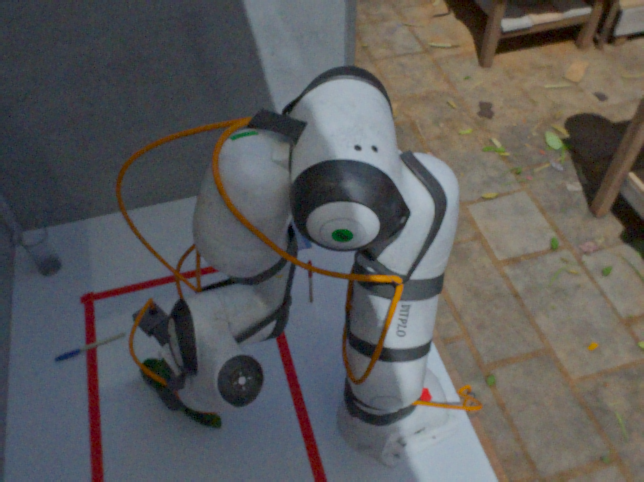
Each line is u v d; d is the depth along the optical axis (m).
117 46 1.172
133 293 1.327
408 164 0.629
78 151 1.324
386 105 0.644
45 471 1.081
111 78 1.218
